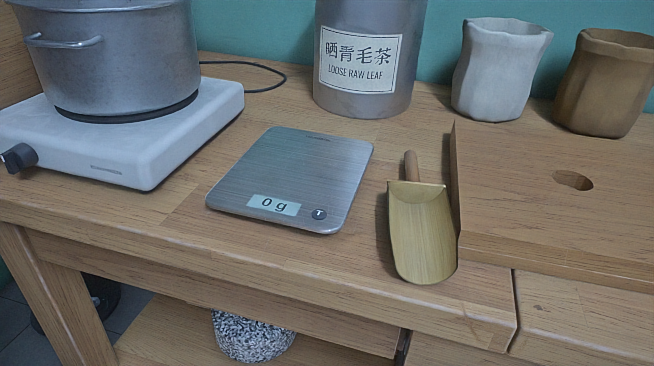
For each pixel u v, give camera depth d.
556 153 0.565
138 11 0.471
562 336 0.367
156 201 0.502
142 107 0.526
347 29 0.643
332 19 0.650
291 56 0.951
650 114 0.798
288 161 0.558
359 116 0.717
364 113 0.714
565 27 0.767
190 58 0.562
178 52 0.534
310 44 0.923
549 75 0.819
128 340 0.956
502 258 0.428
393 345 0.500
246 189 0.500
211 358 0.928
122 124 0.531
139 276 0.576
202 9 0.950
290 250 0.442
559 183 0.542
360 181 0.528
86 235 0.488
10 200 0.494
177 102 0.565
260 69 0.910
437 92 0.843
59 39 0.464
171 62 0.528
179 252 0.455
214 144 0.624
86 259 0.591
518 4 0.768
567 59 0.795
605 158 0.560
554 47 0.790
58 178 0.533
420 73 0.888
